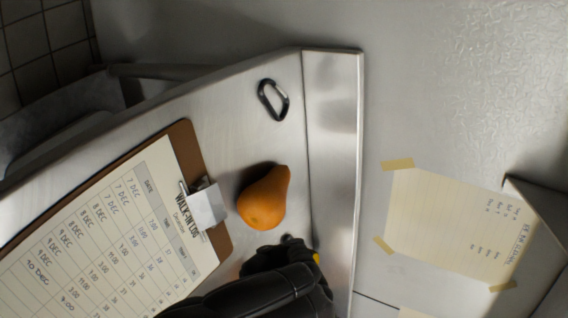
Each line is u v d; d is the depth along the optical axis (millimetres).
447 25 359
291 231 610
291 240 218
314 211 650
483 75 362
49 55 799
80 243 258
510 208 414
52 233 230
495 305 512
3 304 184
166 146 324
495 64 344
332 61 463
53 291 234
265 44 549
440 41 376
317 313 167
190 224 381
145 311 344
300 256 188
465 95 391
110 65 811
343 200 589
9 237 195
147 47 766
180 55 701
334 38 468
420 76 419
